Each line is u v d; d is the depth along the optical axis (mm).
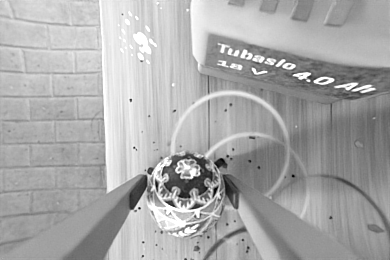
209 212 97
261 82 140
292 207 156
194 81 157
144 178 115
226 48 97
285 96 156
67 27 967
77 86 969
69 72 969
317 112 155
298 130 156
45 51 971
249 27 82
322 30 79
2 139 980
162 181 96
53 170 975
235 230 158
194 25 90
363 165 155
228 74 141
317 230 56
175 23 157
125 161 159
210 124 157
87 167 970
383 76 92
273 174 157
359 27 78
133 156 159
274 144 156
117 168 159
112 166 159
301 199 156
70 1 967
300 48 84
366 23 78
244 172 157
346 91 112
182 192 91
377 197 155
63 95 969
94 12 964
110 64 159
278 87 141
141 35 157
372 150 155
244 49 94
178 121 158
